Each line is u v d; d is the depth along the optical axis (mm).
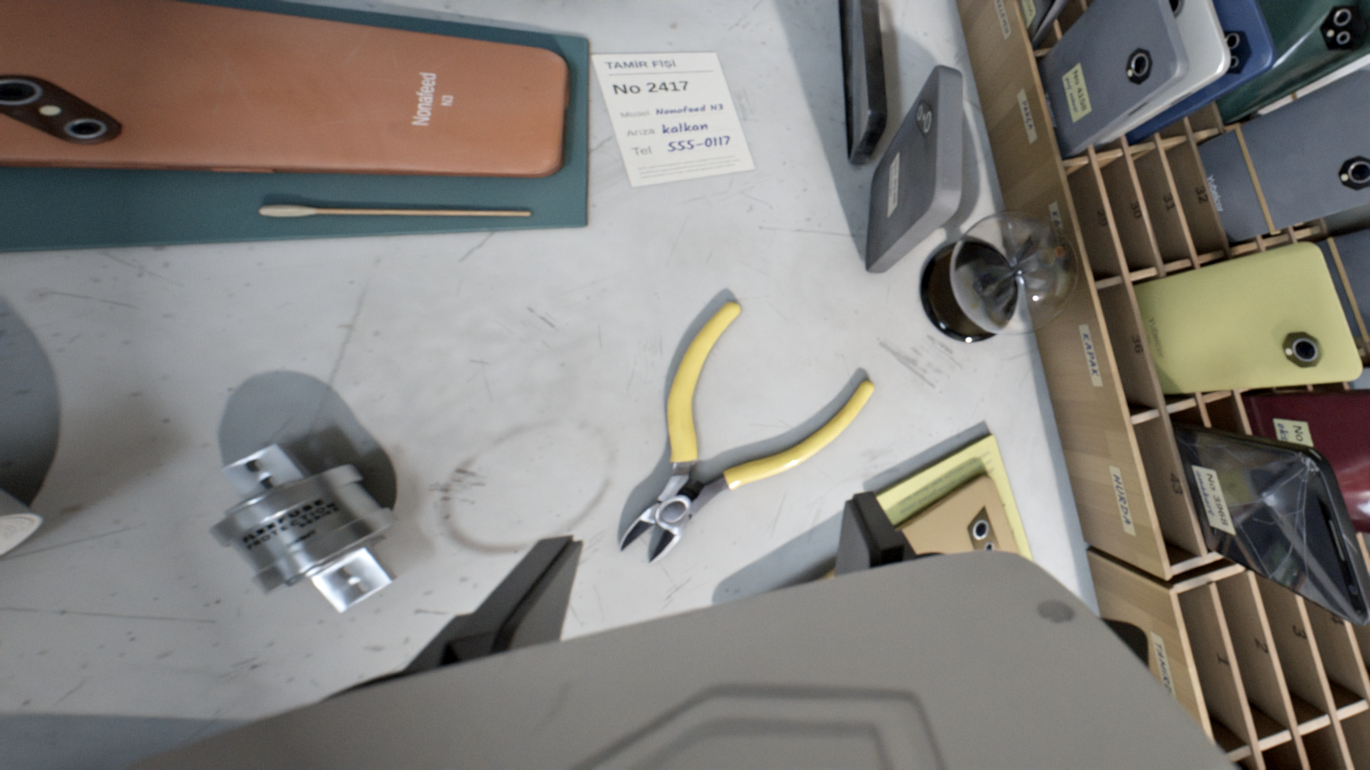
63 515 157
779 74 326
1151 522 282
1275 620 294
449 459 203
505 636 75
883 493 280
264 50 200
